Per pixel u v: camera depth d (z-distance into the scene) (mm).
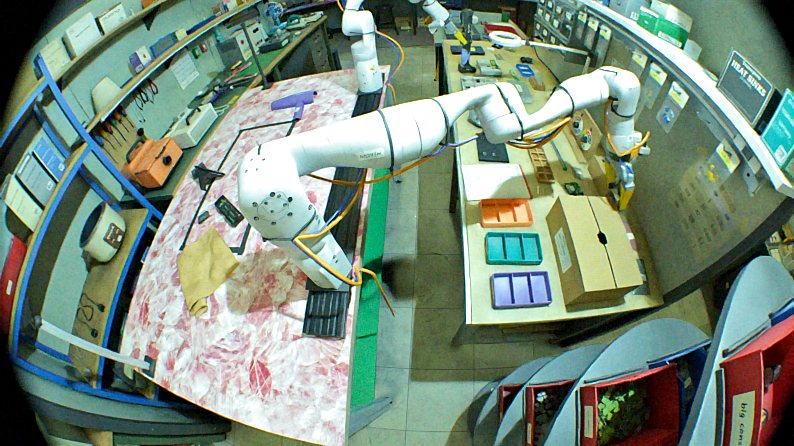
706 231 394
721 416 62
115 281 653
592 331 938
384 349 1302
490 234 700
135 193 777
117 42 624
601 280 504
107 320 574
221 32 1519
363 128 351
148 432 502
